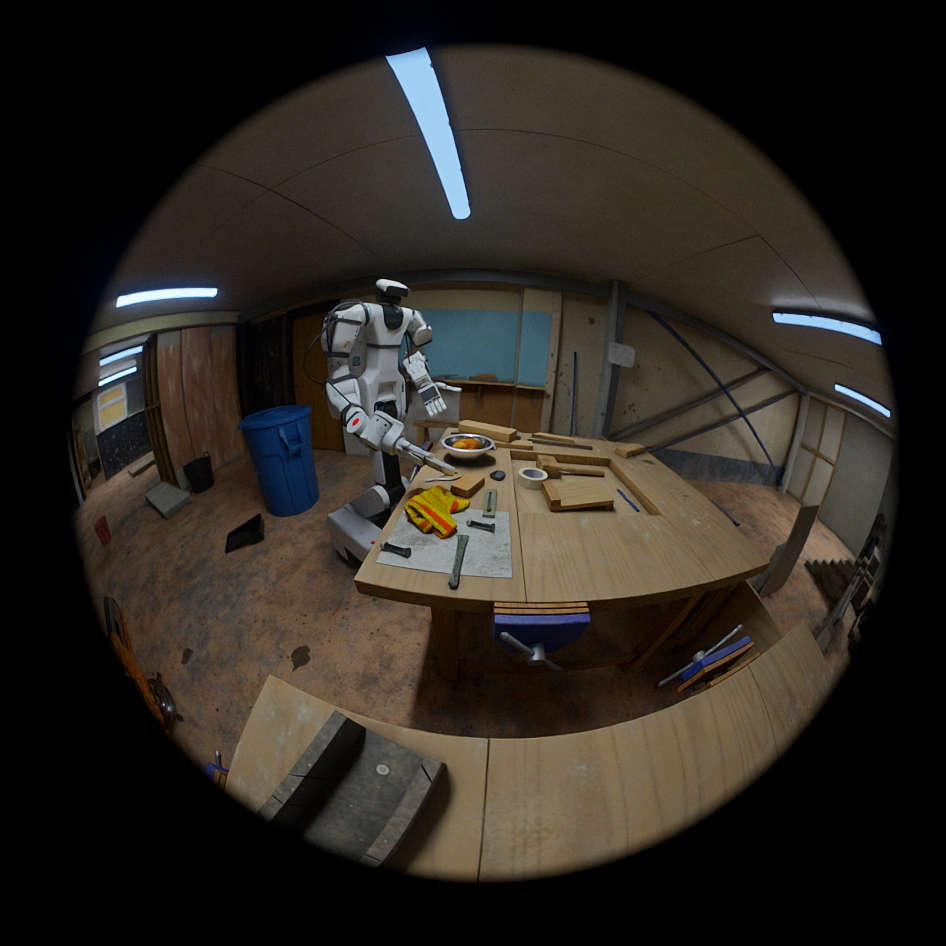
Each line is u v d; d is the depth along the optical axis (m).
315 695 0.639
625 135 0.243
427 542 0.564
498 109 0.247
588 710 0.699
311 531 1.691
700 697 0.180
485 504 0.717
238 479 2.218
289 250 1.139
